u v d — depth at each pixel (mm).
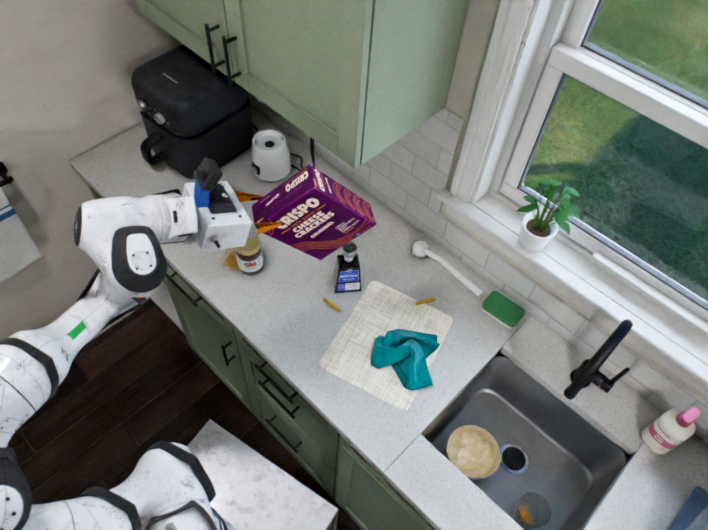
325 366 1523
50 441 2278
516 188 1540
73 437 2291
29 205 1932
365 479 1648
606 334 1482
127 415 2353
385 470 1374
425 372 1513
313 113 1303
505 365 1620
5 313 2135
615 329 1336
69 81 1771
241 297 1641
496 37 1208
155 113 1741
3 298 2087
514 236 1519
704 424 1414
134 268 927
